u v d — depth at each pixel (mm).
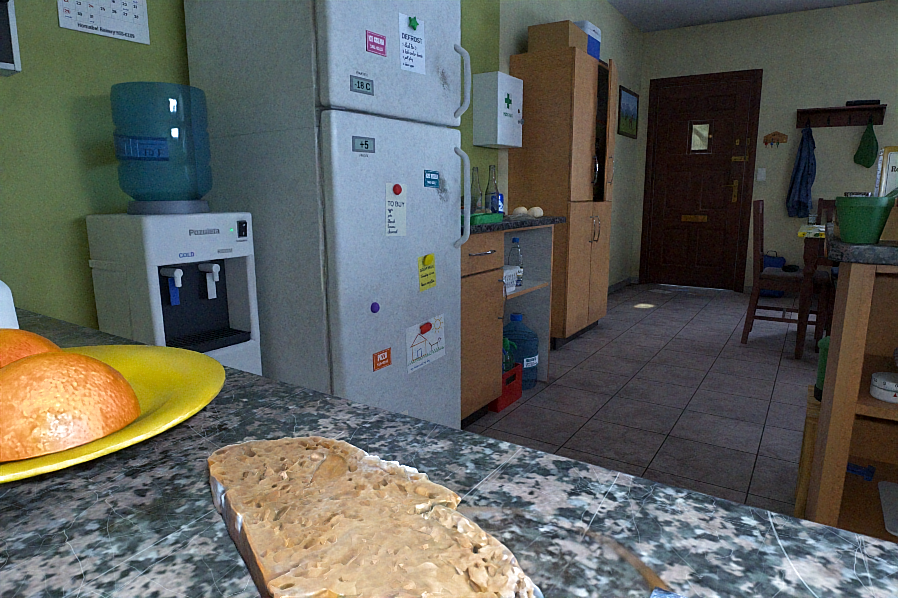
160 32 1622
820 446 1125
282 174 1507
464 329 2132
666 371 3084
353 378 1537
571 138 3245
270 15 1436
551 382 2919
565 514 208
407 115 1617
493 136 3046
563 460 250
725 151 5376
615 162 5258
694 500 216
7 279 1370
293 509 189
